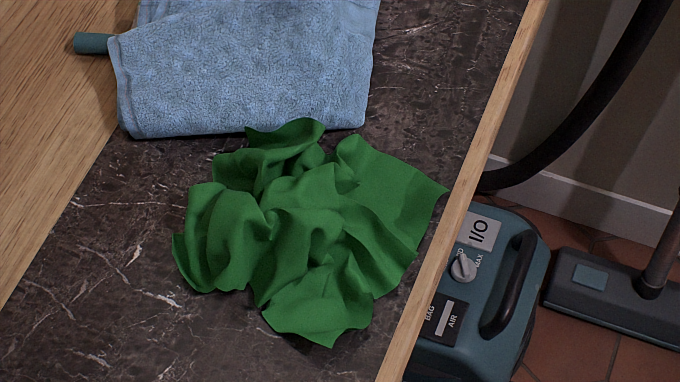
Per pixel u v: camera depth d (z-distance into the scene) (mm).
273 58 652
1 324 605
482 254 1411
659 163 1498
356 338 599
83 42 702
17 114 687
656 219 1596
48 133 679
